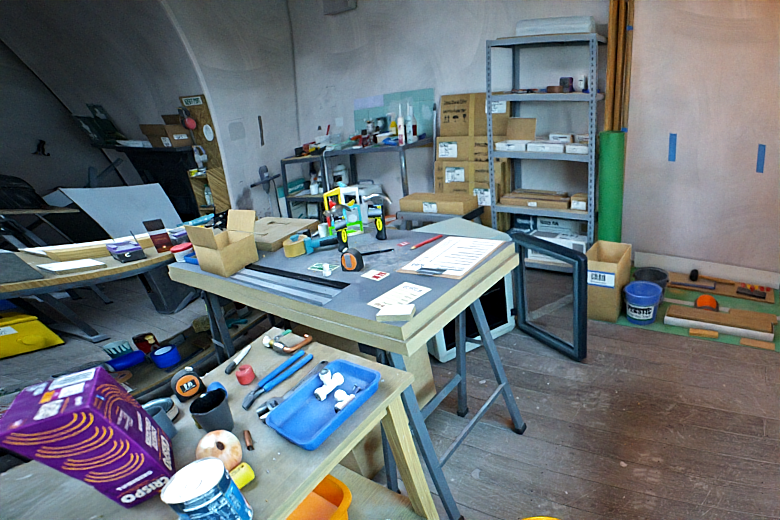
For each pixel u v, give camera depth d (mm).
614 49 2611
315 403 865
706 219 3075
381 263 1362
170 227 3308
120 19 2723
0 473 652
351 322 1080
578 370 2249
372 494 1210
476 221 3108
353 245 1517
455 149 3294
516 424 1820
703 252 3187
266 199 3682
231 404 827
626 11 2568
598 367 2277
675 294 2994
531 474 1652
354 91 3461
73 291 2814
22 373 1990
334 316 1096
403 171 3176
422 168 3603
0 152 3760
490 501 1525
